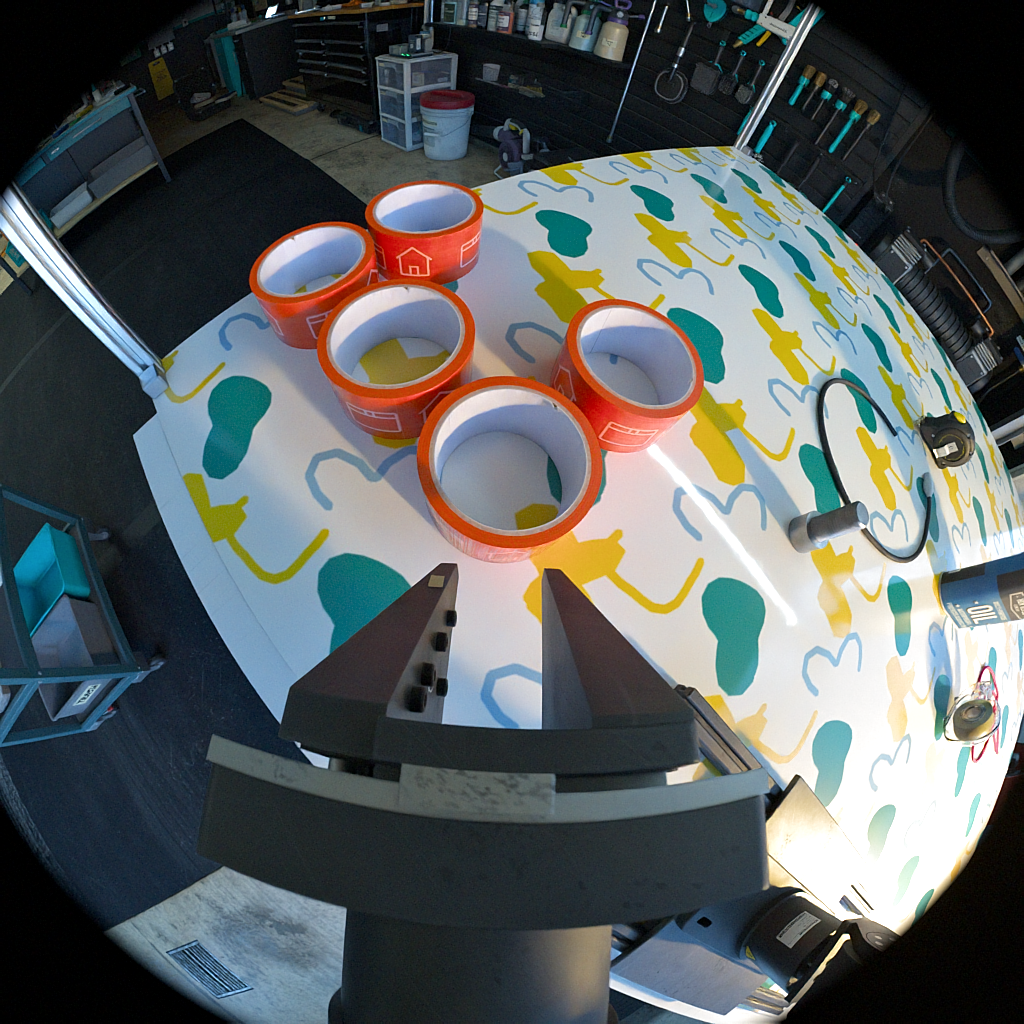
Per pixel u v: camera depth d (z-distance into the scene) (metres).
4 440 0.952
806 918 0.107
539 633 0.218
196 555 0.208
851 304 0.387
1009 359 0.544
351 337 0.232
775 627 0.234
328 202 1.526
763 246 0.383
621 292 0.306
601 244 0.325
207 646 0.927
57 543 0.692
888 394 0.338
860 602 0.248
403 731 0.052
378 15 0.962
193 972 0.456
